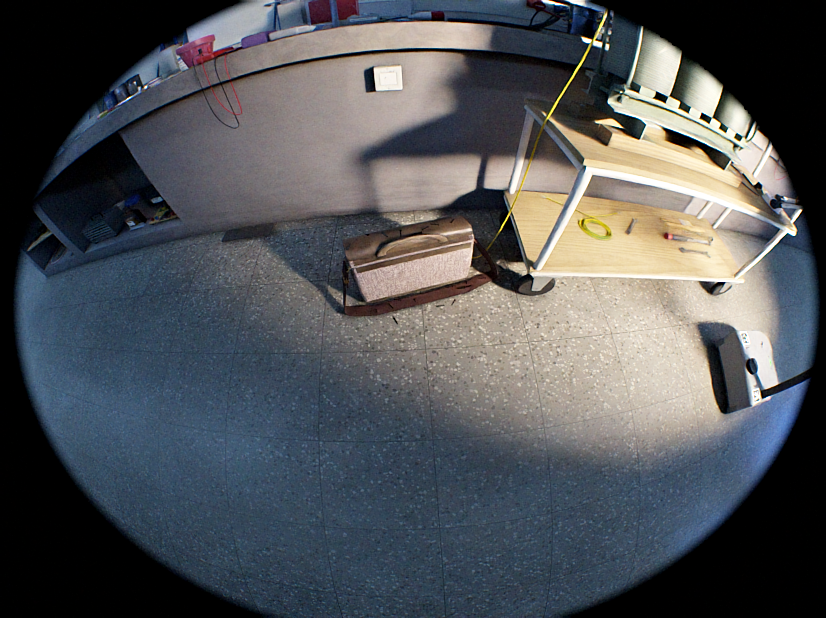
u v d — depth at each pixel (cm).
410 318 93.5
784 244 122.0
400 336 90.4
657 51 22.4
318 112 72.7
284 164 90.7
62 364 80.8
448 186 107.5
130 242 112.4
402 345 88.9
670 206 110.7
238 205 106.0
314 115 73.5
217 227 116.1
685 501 52.9
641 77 31.2
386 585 48.5
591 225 88.9
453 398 80.1
